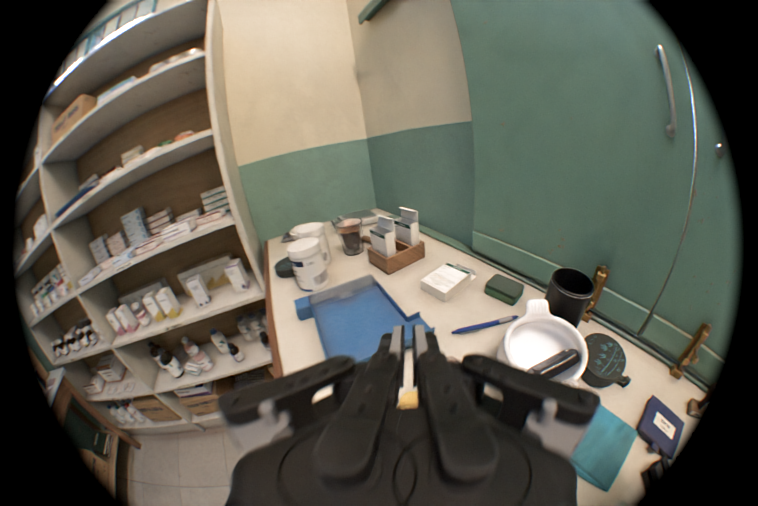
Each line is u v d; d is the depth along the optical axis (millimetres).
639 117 117
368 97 824
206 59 355
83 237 344
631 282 198
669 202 112
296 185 901
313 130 848
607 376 155
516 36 226
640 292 181
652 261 156
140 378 487
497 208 451
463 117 473
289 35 614
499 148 389
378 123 834
